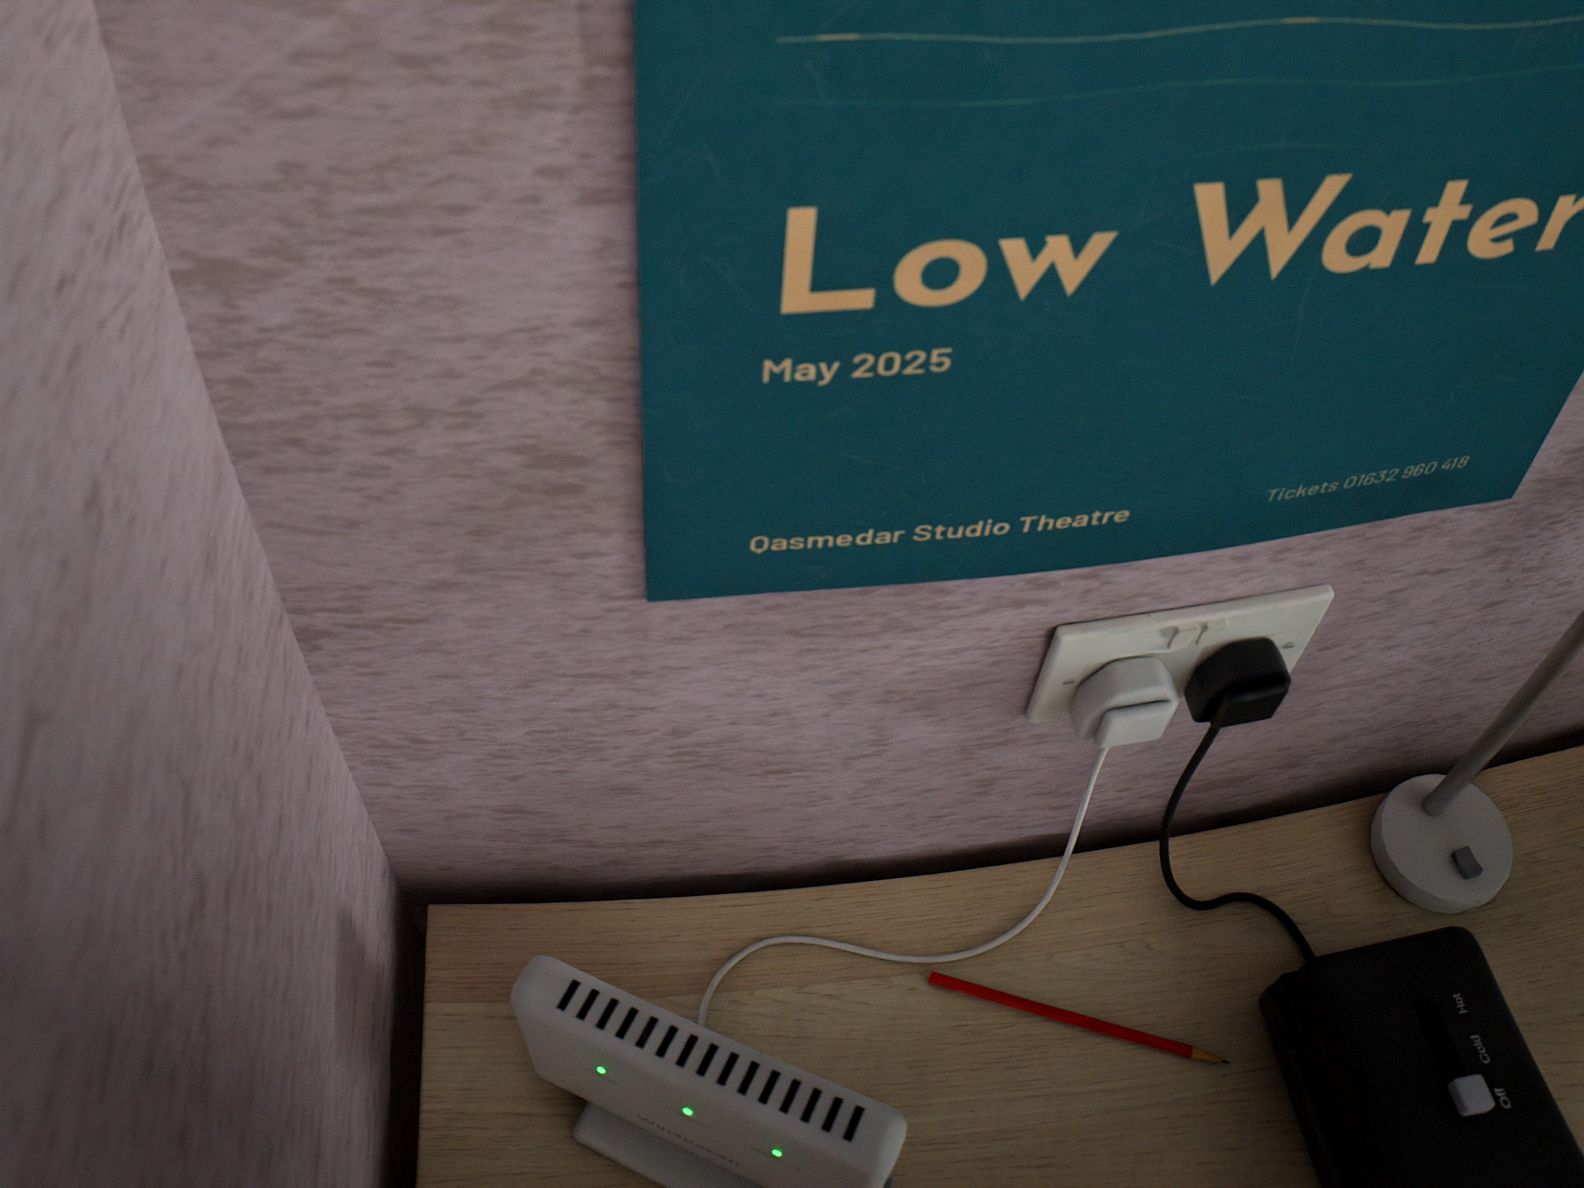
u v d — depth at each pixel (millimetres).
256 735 487
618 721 622
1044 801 719
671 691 609
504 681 595
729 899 712
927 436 513
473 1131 591
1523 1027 615
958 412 506
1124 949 674
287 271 448
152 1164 317
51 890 287
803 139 427
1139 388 509
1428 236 479
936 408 504
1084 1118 594
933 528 546
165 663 398
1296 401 524
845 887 718
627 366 483
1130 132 439
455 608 560
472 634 572
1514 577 644
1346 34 425
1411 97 441
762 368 483
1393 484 570
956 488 532
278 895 481
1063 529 555
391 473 507
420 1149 581
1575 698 751
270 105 411
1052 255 465
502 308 464
